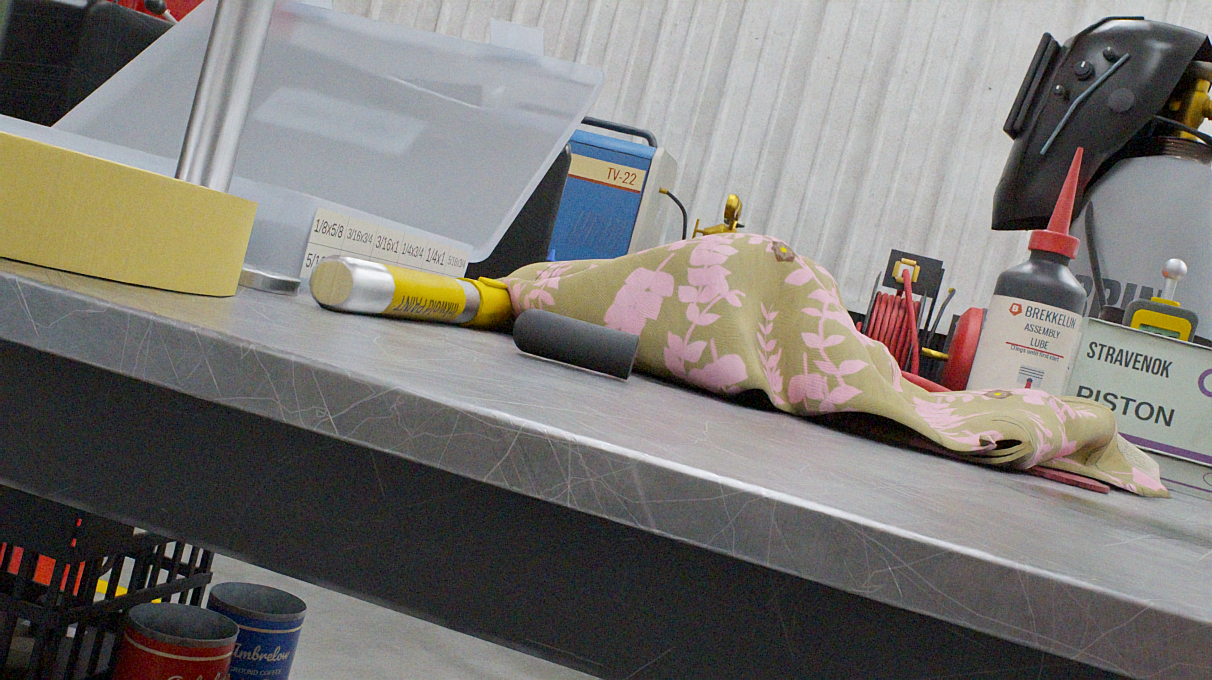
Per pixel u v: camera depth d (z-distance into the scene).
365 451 0.301
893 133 3.639
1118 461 0.556
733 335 0.426
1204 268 1.721
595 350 0.381
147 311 0.220
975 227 3.588
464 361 0.296
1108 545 0.259
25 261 0.250
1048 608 0.189
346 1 3.985
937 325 3.441
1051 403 0.506
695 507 0.200
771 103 3.711
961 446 0.428
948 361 3.363
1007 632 0.190
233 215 0.289
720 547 0.199
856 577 0.194
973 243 3.588
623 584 0.288
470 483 0.295
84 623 1.490
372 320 0.358
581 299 0.459
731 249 0.451
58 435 0.317
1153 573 0.226
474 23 3.899
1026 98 1.888
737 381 0.419
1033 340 0.742
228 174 0.376
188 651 1.455
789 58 3.701
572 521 0.290
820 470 0.256
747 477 0.207
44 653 1.561
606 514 0.202
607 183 3.339
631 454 0.202
